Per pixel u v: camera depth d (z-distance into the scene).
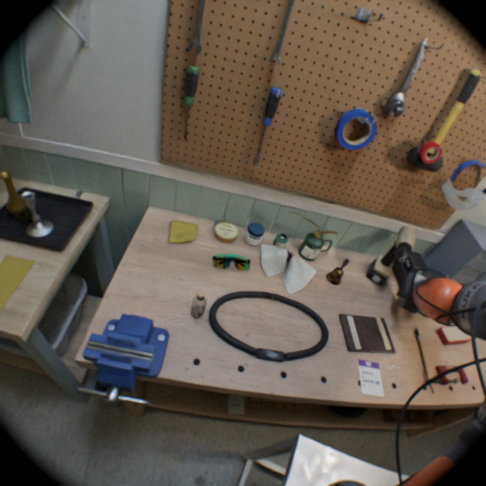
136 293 0.778
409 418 1.301
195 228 0.993
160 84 0.736
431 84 0.658
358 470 0.699
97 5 0.588
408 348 0.862
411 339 0.892
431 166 0.768
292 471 0.672
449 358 0.867
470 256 0.911
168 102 0.750
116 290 0.768
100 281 1.352
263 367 0.715
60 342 1.052
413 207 0.949
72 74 0.716
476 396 0.776
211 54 0.657
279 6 0.572
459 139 0.754
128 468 1.101
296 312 0.864
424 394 0.753
